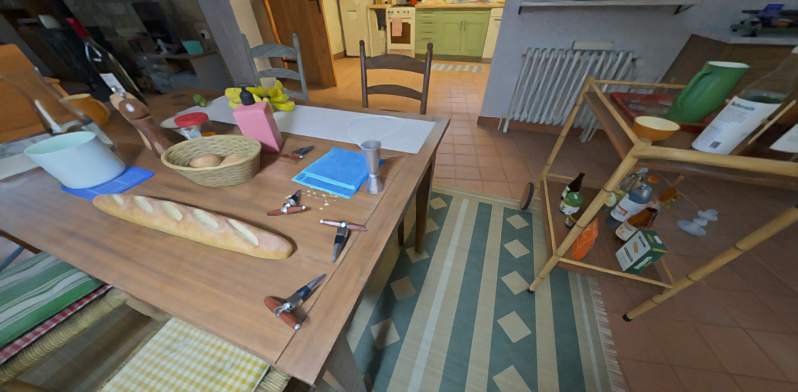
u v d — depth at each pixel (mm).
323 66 3651
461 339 1013
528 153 2140
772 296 1125
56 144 584
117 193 521
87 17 3608
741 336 1001
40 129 2100
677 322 1048
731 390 870
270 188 580
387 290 1186
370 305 1131
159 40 2988
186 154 623
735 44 1390
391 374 925
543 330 1032
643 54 1846
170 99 1103
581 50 1952
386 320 1078
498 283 1201
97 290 698
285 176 617
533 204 1632
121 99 645
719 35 1449
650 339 1000
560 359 951
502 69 2222
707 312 1077
